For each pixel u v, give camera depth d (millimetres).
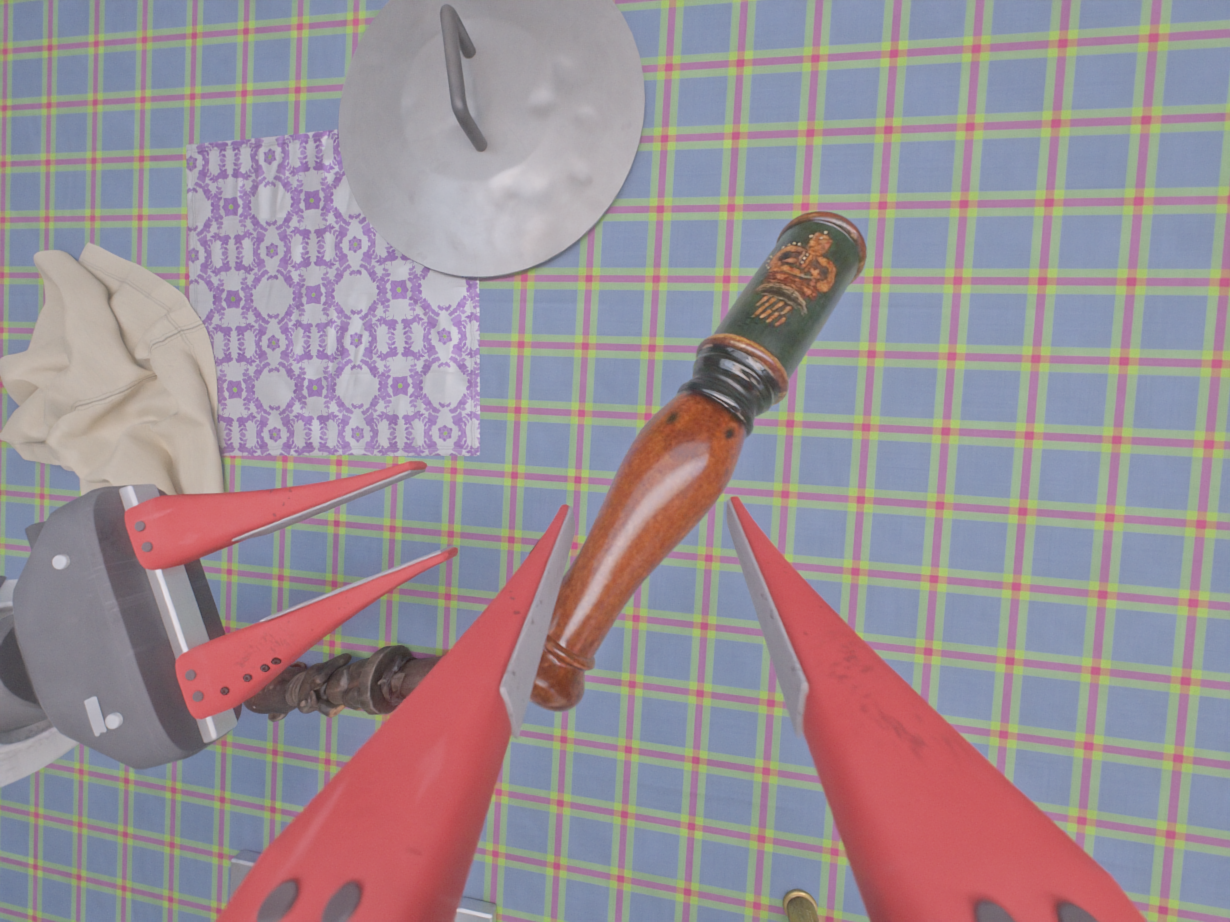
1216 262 297
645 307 352
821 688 76
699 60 342
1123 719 311
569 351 361
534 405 367
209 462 397
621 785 363
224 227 404
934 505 325
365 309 385
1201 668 303
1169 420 303
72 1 423
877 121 325
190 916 427
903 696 73
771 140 335
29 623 157
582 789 368
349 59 383
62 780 445
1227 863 304
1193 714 305
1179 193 299
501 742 82
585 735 367
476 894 384
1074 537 313
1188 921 308
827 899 342
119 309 403
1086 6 304
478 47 340
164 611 168
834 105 329
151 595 168
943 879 50
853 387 331
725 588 348
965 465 321
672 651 355
